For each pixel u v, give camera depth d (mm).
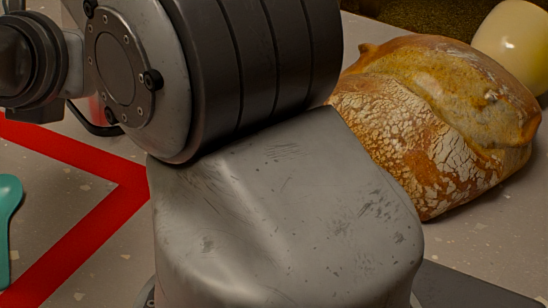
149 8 360
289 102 392
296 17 378
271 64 375
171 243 388
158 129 380
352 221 382
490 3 2723
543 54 986
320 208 380
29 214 875
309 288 365
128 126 391
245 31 366
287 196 379
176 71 361
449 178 869
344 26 1137
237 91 370
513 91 907
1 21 737
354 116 889
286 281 364
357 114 888
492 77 901
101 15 378
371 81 902
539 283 840
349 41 1113
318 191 384
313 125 399
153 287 456
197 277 376
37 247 844
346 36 1121
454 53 912
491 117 886
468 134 878
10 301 795
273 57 374
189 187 392
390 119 874
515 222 897
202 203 389
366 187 391
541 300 824
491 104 890
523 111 902
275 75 378
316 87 397
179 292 387
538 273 849
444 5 2700
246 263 374
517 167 939
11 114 773
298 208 378
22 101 739
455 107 877
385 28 1138
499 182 927
